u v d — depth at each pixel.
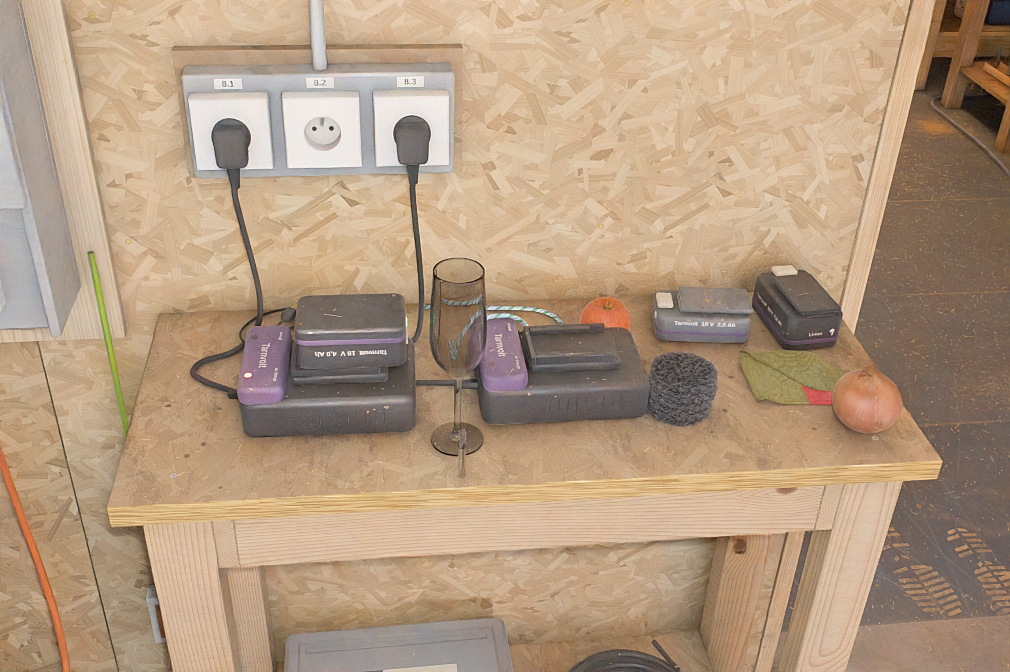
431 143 1.243
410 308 1.426
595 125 1.336
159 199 1.321
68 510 1.566
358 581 1.713
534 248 1.421
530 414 1.211
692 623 1.863
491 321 1.272
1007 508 2.408
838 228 1.461
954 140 4.166
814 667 1.403
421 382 1.279
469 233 1.397
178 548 1.162
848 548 1.288
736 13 1.280
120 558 1.627
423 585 1.735
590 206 1.397
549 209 1.392
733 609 1.744
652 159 1.371
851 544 1.285
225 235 1.357
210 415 1.223
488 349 1.223
